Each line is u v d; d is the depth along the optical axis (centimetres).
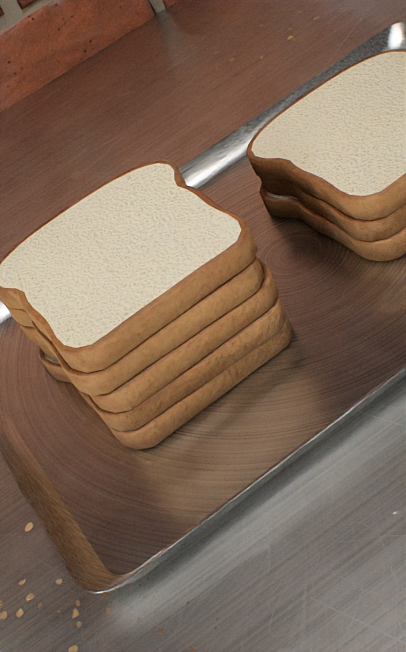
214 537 38.1
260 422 41.1
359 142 46.8
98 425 45.1
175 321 40.1
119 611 37.3
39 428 46.6
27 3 75.3
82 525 40.8
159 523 39.2
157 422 41.9
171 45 74.9
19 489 44.5
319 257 47.8
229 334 41.7
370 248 45.4
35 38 76.8
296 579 35.2
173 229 42.8
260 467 39.3
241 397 42.7
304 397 41.2
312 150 47.9
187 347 40.9
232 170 57.1
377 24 64.2
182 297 39.7
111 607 37.6
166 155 62.4
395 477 36.8
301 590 34.8
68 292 42.3
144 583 37.8
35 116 75.1
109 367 39.6
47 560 40.7
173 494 40.1
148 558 38.1
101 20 78.6
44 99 76.9
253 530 37.6
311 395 41.1
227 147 57.9
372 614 33.0
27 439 46.3
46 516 40.9
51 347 42.2
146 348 40.0
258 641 34.0
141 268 41.5
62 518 41.3
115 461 42.9
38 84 78.7
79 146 68.2
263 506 38.3
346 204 44.3
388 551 34.6
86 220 46.3
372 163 45.1
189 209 43.5
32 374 50.0
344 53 63.1
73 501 42.0
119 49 78.4
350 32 64.9
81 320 40.4
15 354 51.9
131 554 38.6
